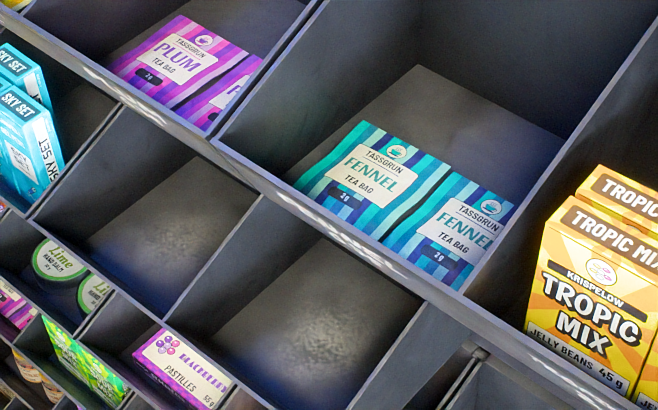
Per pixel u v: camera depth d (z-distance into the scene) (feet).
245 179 1.793
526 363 1.539
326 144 1.893
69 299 3.227
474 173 1.834
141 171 2.770
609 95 1.485
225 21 2.144
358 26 1.792
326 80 1.798
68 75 3.092
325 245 2.701
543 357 1.366
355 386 2.411
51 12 1.906
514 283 1.584
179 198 2.826
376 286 2.606
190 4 2.186
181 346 3.028
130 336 3.082
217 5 2.181
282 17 2.148
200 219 2.773
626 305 1.368
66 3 1.924
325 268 2.649
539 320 1.519
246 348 2.491
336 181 1.795
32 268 3.217
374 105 1.960
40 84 2.696
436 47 1.974
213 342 2.505
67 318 3.151
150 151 2.758
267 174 1.575
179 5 2.173
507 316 1.625
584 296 1.417
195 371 2.968
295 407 2.378
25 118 2.531
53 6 1.903
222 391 2.921
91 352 2.856
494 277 1.488
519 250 1.518
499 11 1.807
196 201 2.817
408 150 1.854
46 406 4.064
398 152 1.851
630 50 1.661
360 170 1.815
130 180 2.753
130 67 2.026
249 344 2.498
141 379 2.996
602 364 1.482
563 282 1.429
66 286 3.195
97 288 3.154
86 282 3.171
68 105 3.092
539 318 1.516
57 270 3.206
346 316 2.546
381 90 1.974
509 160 1.854
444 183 1.799
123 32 2.081
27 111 2.548
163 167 2.838
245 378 2.377
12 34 2.846
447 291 1.419
